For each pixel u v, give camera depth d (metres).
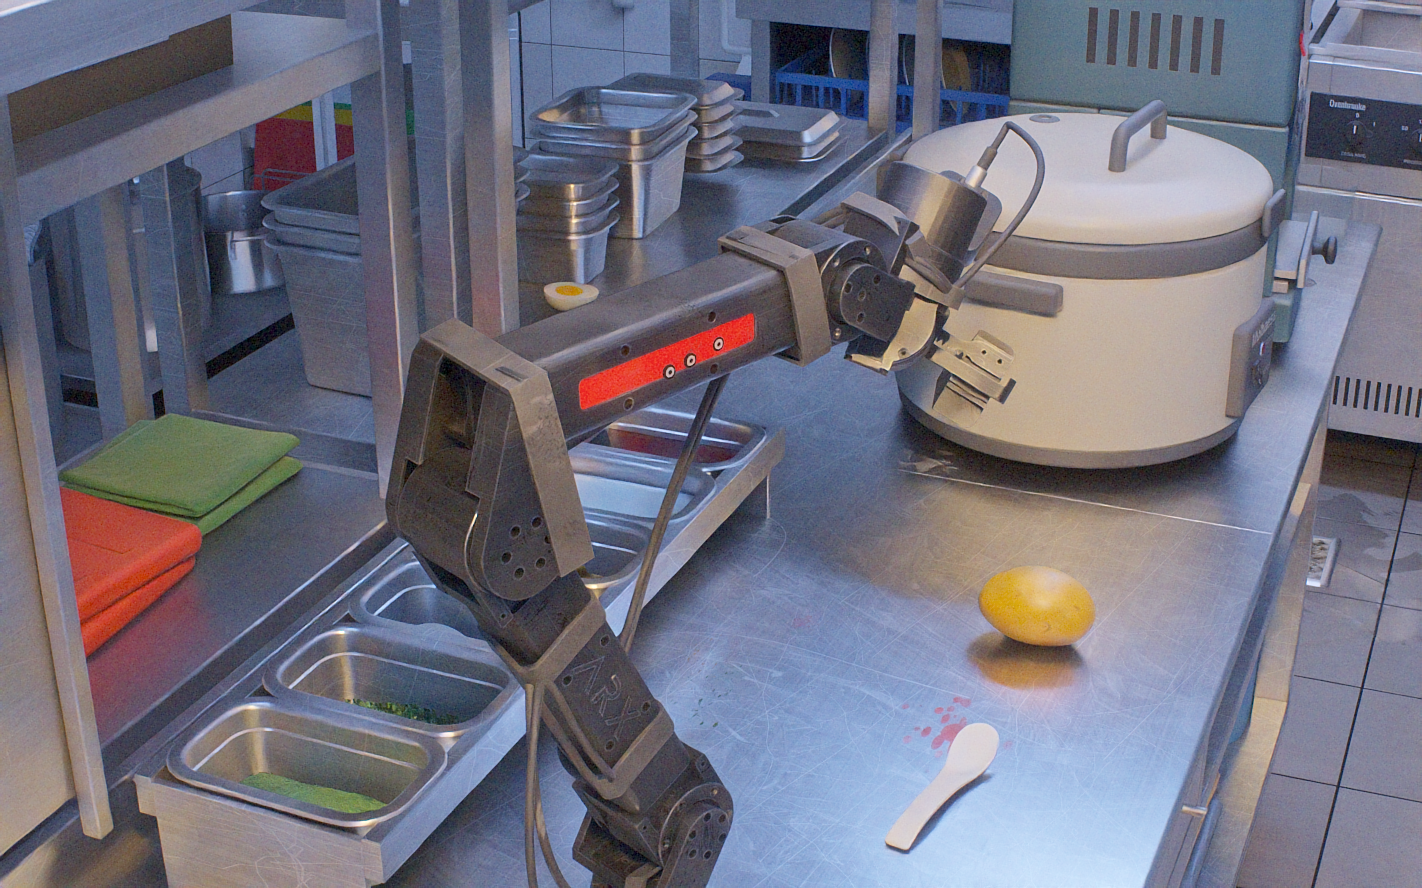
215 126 1.347
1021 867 1.316
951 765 1.418
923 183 1.173
